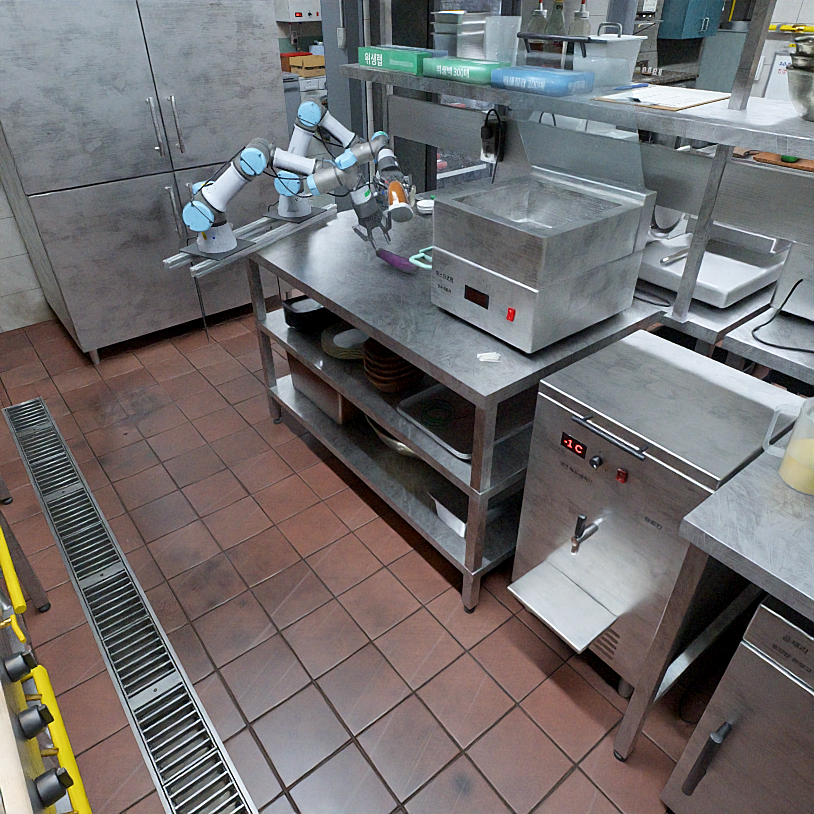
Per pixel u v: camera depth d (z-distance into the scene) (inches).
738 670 43.54
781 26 129.25
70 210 105.07
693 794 52.42
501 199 66.01
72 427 106.49
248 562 81.52
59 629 73.25
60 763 38.39
